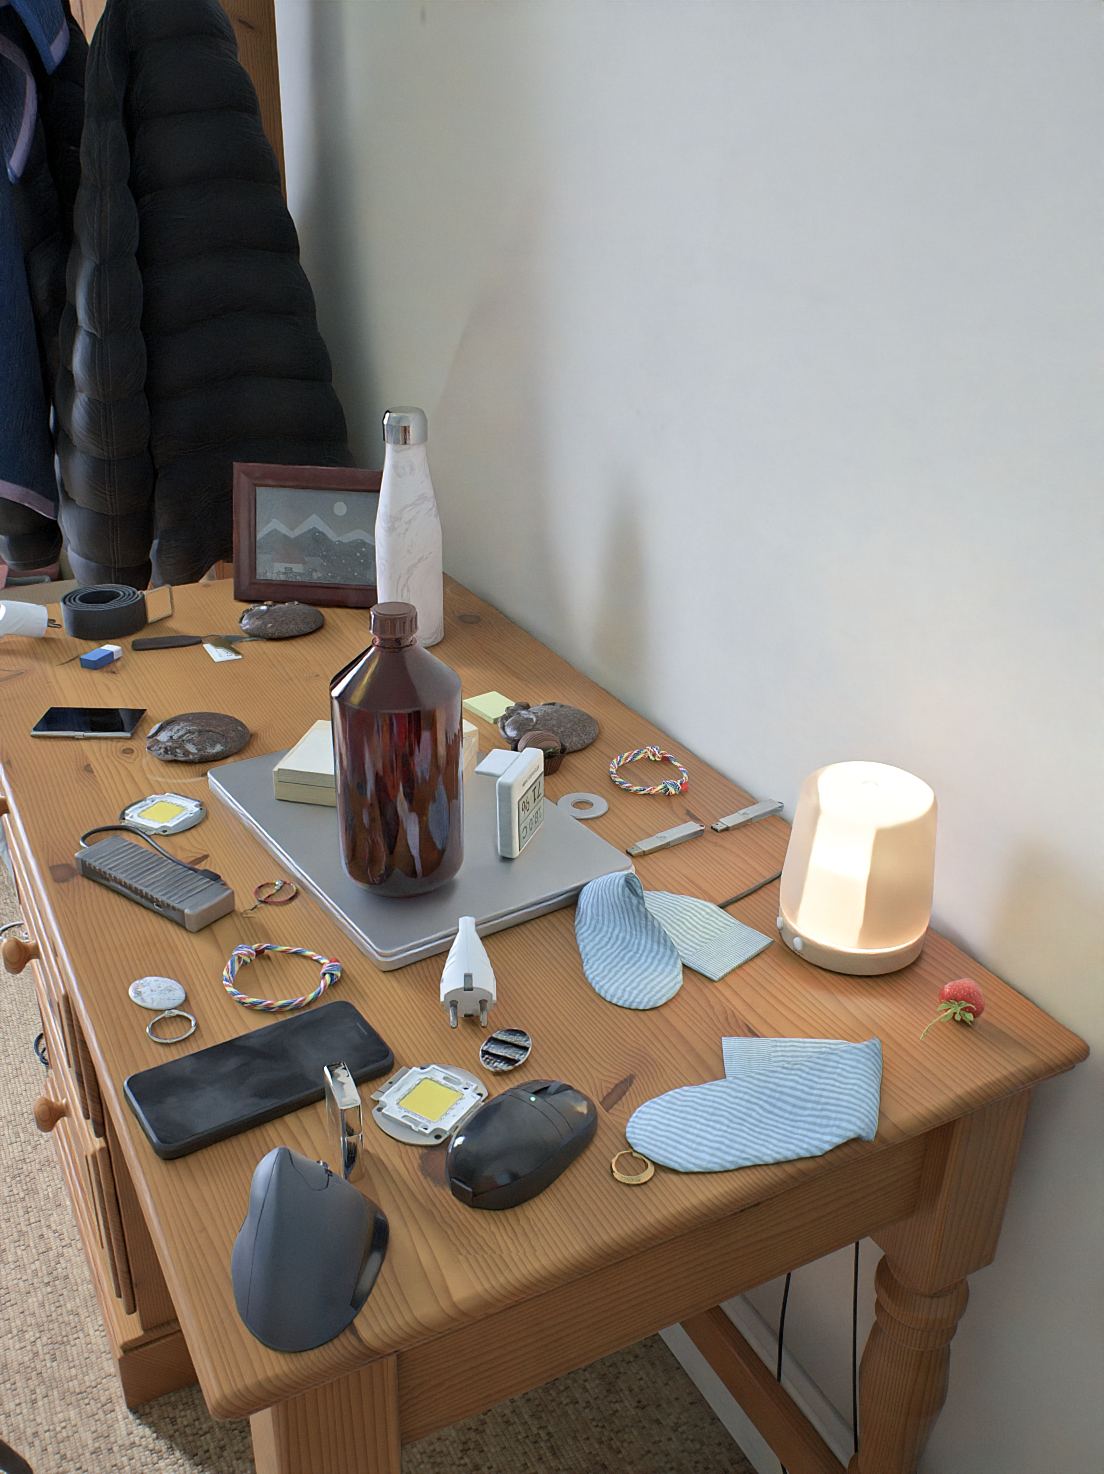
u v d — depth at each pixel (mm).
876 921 888
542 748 1165
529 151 1320
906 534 947
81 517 1725
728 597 1161
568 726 1223
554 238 1309
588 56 1192
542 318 1362
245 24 2057
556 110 1259
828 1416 1263
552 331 1349
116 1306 1442
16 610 1405
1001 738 903
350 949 931
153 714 1272
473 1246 694
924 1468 1151
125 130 1626
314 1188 660
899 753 1000
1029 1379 1005
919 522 933
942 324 878
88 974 899
